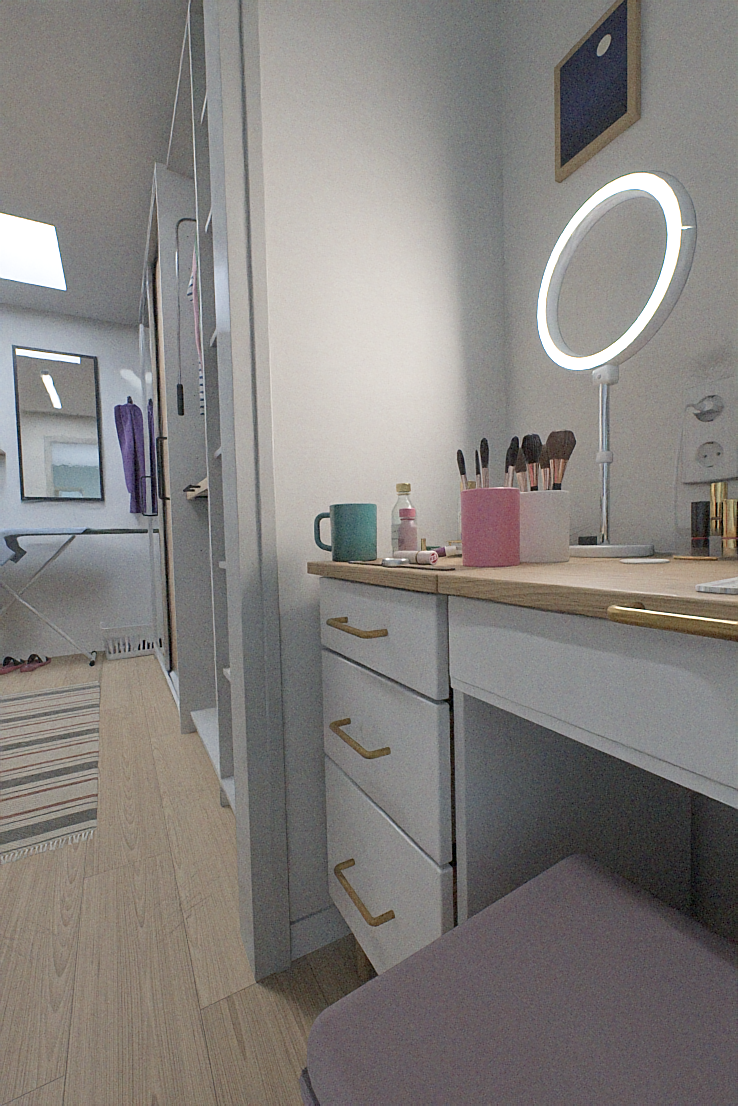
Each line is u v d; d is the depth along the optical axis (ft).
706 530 2.034
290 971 2.873
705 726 0.947
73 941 3.131
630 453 2.817
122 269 9.347
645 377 2.719
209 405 4.509
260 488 2.726
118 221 7.952
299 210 2.841
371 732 2.207
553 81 3.174
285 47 2.775
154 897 3.499
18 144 6.380
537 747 1.907
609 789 2.140
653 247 2.648
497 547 1.878
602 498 2.513
